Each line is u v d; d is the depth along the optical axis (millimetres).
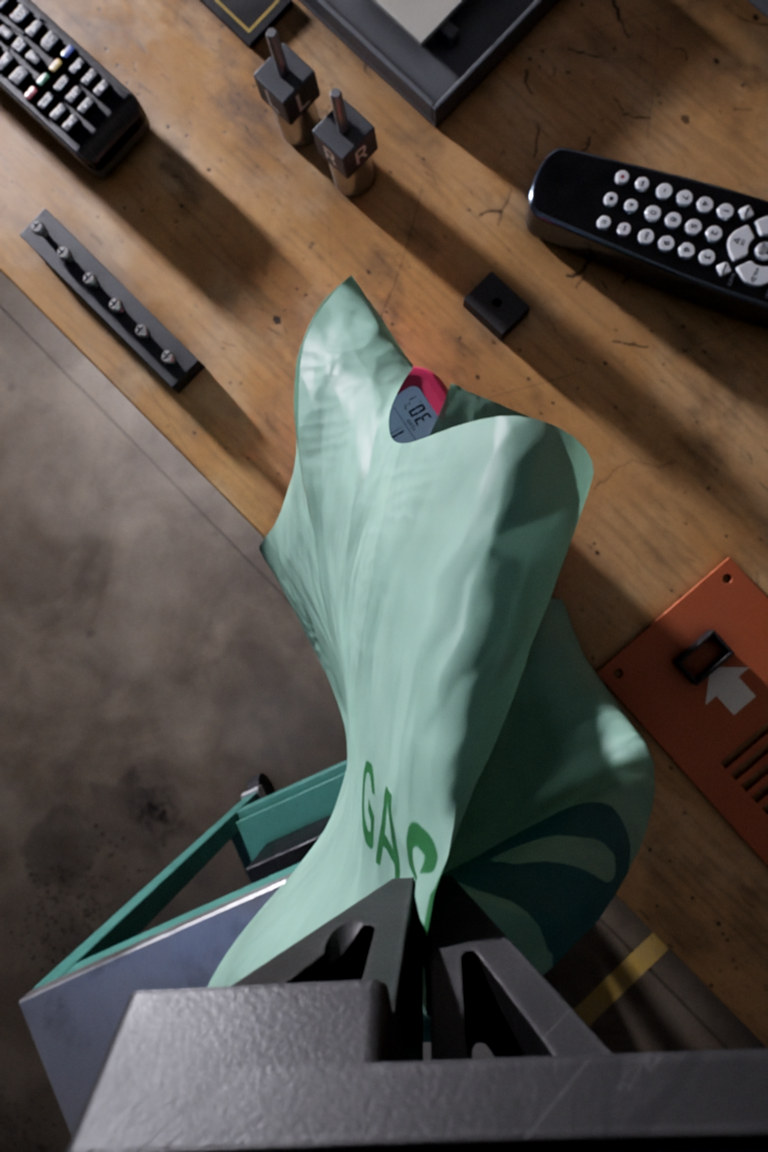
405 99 368
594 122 361
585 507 355
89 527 1270
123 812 1246
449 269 364
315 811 1000
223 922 533
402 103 369
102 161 367
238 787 1232
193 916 556
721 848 344
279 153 373
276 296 371
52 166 383
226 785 1234
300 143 370
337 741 1221
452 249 364
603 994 1172
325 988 75
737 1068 63
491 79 366
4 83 364
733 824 340
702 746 343
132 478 1267
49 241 371
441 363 363
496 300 355
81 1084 537
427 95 365
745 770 342
